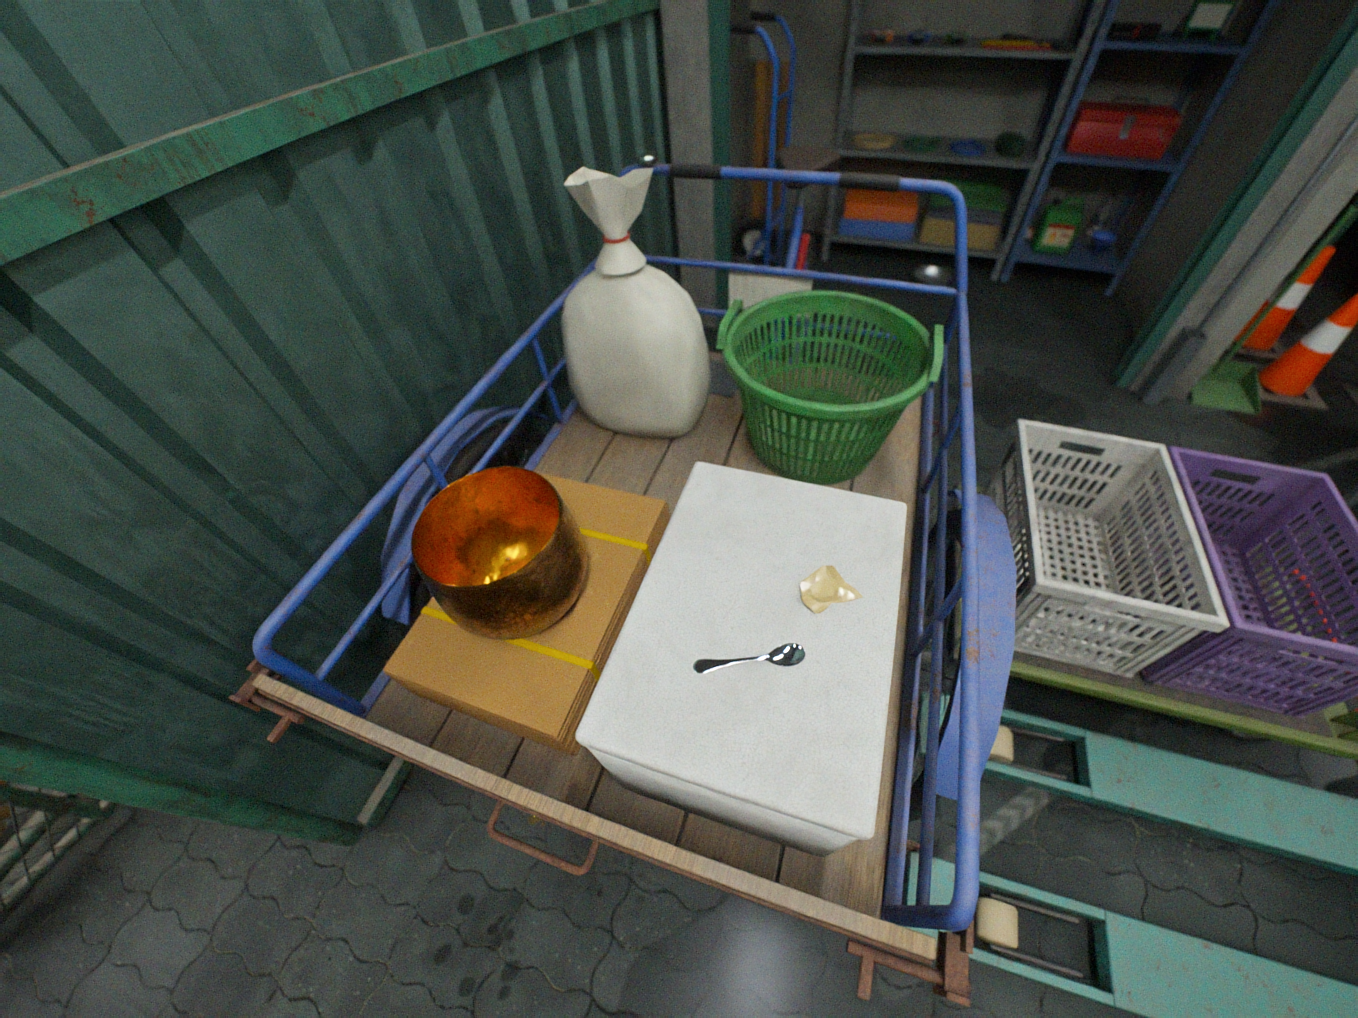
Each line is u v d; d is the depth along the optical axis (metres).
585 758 0.811
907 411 1.296
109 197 0.537
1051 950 0.990
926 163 2.745
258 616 0.844
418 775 1.285
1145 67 2.170
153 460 0.679
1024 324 2.442
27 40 0.478
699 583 0.684
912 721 0.814
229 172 0.666
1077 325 2.419
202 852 1.183
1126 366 2.096
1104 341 2.325
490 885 1.125
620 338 1.048
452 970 1.027
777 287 1.290
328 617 1.005
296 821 1.012
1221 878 1.040
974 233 2.632
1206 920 0.997
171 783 0.772
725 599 0.666
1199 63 2.093
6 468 0.525
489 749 0.826
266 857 1.173
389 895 1.118
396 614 1.002
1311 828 1.015
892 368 1.142
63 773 0.633
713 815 0.693
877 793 0.513
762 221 2.776
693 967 1.015
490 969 1.026
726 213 2.170
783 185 2.556
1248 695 1.048
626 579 0.897
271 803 0.961
